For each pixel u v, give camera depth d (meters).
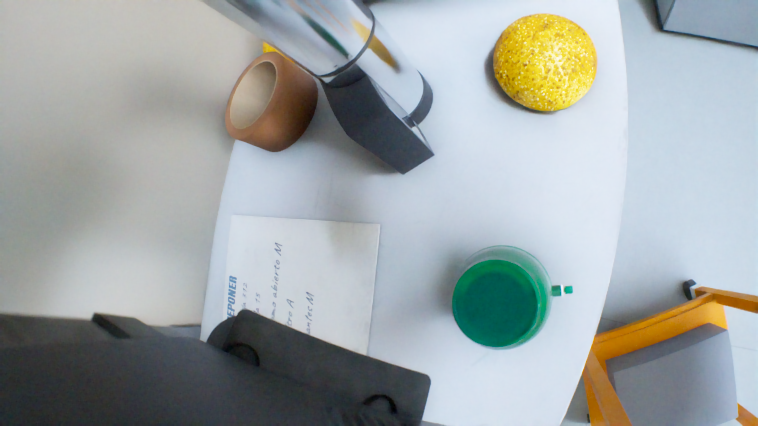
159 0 0.239
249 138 0.266
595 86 0.153
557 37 0.137
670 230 0.676
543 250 0.163
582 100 0.157
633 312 0.712
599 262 0.144
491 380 0.167
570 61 0.135
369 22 0.136
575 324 0.146
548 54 0.140
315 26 0.117
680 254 0.647
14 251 0.167
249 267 0.304
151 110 0.273
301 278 0.261
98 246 0.246
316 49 0.129
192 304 0.360
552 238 0.161
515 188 0.177
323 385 0.055
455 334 0.185
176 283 0.336
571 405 0.762
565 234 0.157
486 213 0.186
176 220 0.326
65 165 0.205
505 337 0.125
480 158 0.192
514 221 0.175
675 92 0.678
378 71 0.158
